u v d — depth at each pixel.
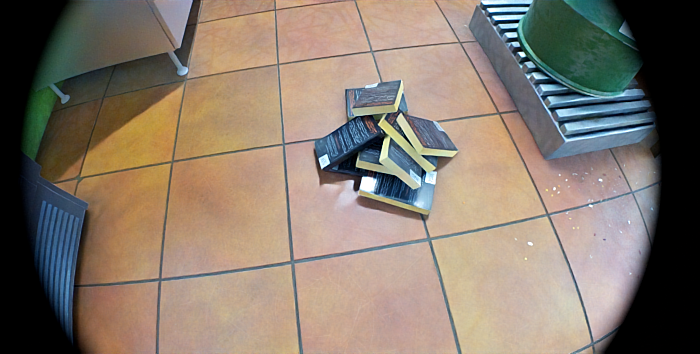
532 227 0.670
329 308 0.605
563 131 0.671
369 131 0.691
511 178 0.734
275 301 0.614
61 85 0.965
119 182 0.763
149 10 0.706
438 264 0.640
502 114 0.833
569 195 0.705
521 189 0.719
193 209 0.720
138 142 0.826
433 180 0.698
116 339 0.570
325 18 1.069
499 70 0.895
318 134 0.817
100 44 0.753
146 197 0.739
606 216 0.671
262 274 0.641
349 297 0.614
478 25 0.961
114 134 0.845
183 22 0.872
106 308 0.603
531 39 0.749
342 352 0.563
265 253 0.664
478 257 0.644
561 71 0.703
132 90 0.935
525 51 0.775
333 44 0.996
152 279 0.640
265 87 0.909
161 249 0.673
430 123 0.765
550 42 0.687
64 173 0.784
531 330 0.562
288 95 0.890
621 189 0.705
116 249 0.672
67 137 0.851
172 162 0.792
